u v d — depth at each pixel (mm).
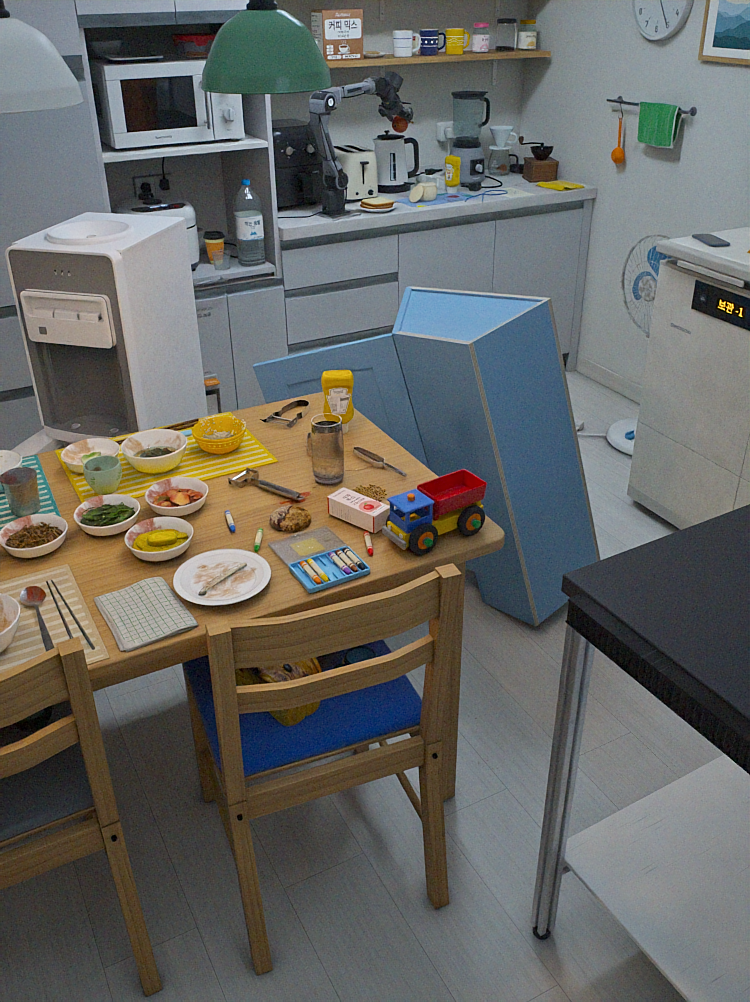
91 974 1731
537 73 4080
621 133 3712
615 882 1637
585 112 3868
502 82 4135
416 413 2522
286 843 1994
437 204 3639
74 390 2397
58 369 2341
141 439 1984
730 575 1368
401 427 2561
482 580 2692
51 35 2712
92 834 1534
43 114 2797
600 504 3254
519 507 2427
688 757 2200
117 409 2432
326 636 1393
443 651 1547
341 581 1579
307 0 3571
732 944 1528
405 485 1883
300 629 1367
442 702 1631
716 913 1579
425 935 1798
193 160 3621
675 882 1635
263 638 1360
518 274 3939
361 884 1902
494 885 1896
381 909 1850
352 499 1749
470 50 3971
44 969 1740
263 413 2199
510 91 4174
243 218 3281
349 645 1420
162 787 2135
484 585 2697
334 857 1961
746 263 2551
